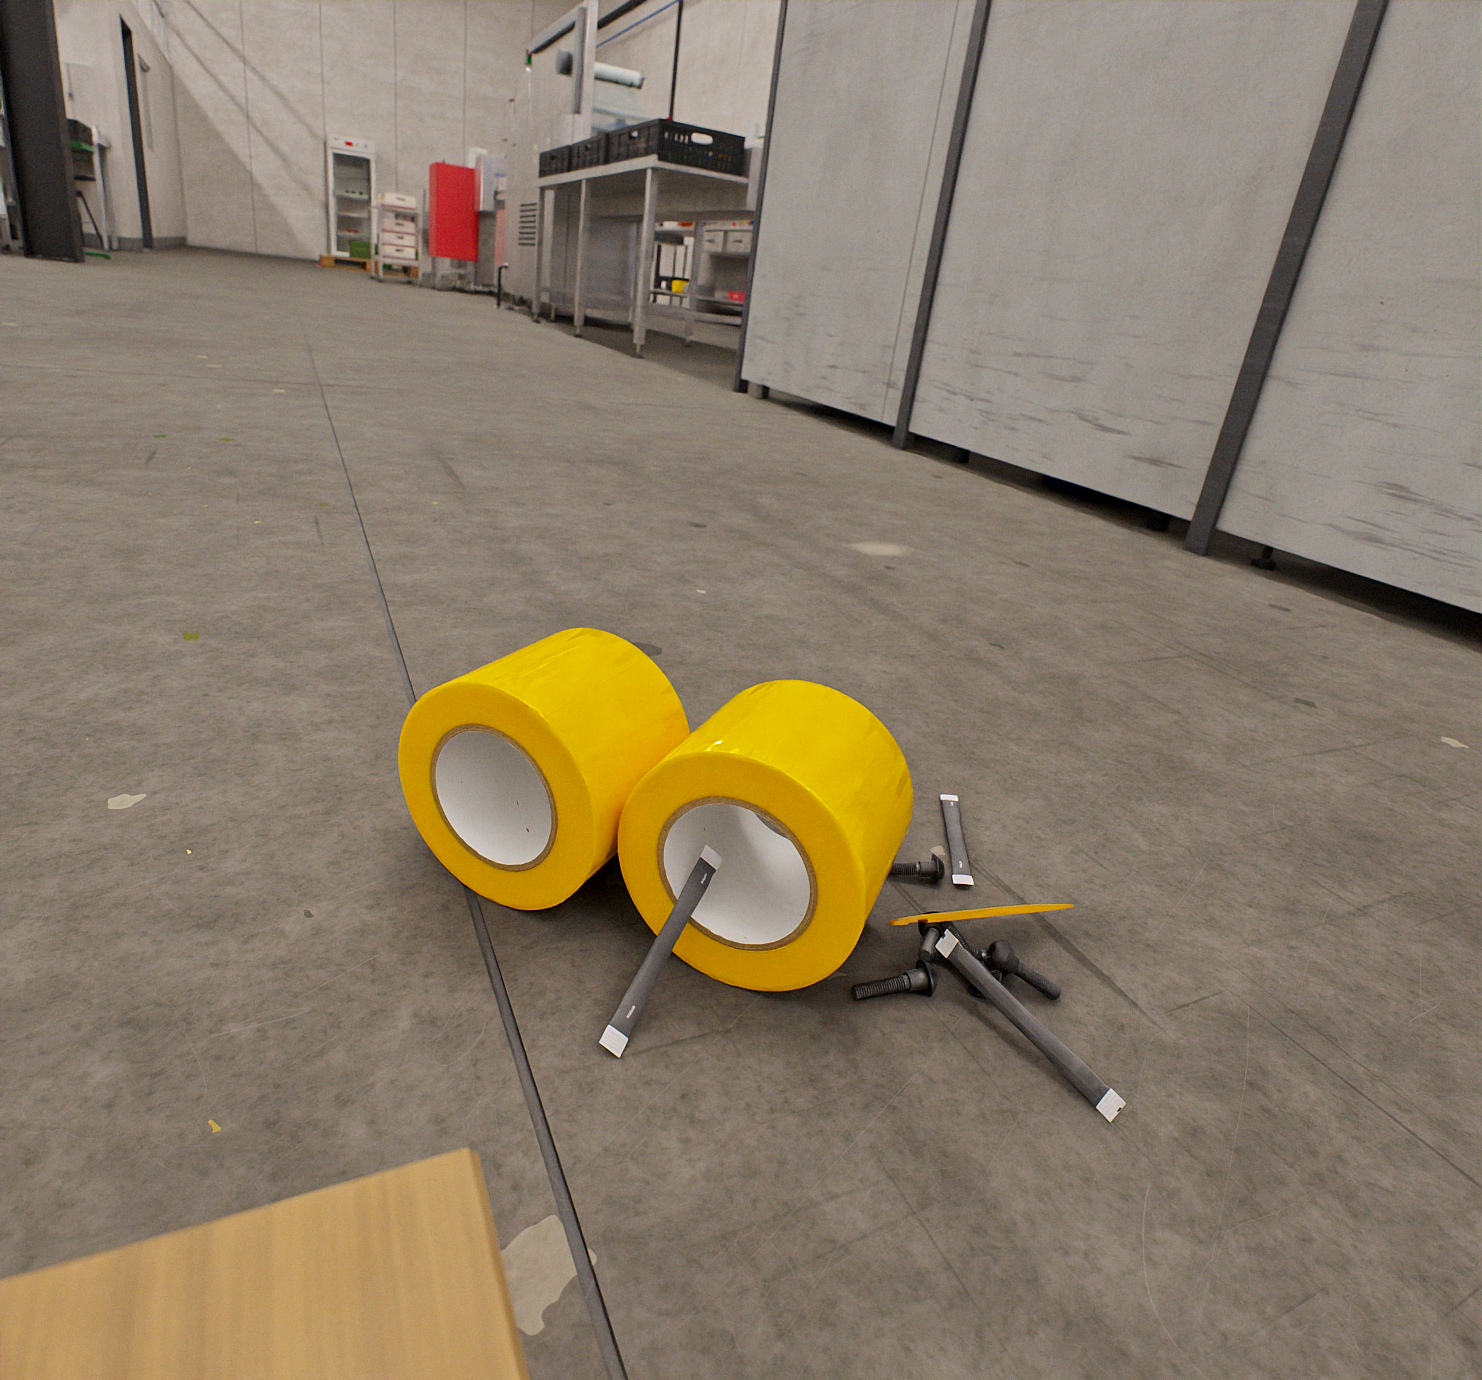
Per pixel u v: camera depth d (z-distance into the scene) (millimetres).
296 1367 147
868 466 1972
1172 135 1546
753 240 2914
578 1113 368
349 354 2764
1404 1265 347
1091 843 615
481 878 483
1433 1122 418
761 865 499
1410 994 504
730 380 3465
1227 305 1475
